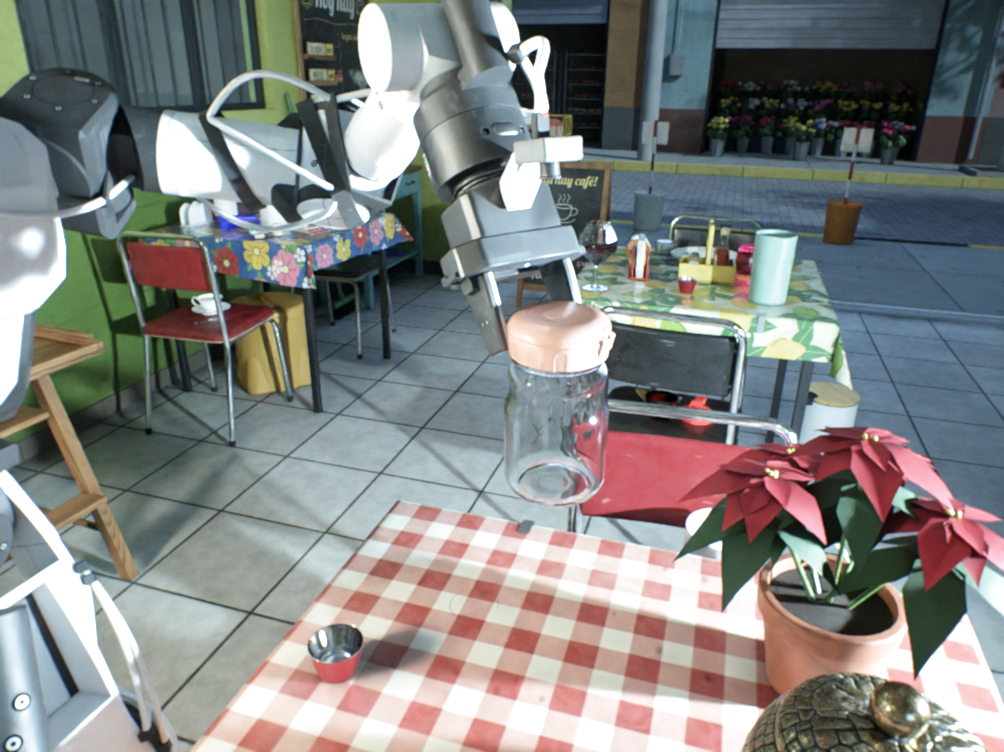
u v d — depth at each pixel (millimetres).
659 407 1270
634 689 790
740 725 746
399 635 863
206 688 1732
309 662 821
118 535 2045
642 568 985
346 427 3030
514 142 553
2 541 771
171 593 2049
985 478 2692
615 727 743
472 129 545
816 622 733
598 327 527
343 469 2707
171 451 2821
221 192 796
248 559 2198
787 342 2042
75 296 2866
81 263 2874
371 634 864
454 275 542
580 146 510
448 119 551
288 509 2454
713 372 1817
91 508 1913
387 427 3034
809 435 2752
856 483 703
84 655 806
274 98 3931
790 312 2082
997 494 2587
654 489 1292
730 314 2069
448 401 3284
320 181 754
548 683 796
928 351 3960
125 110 756
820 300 2199
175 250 2629
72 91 732
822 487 709
